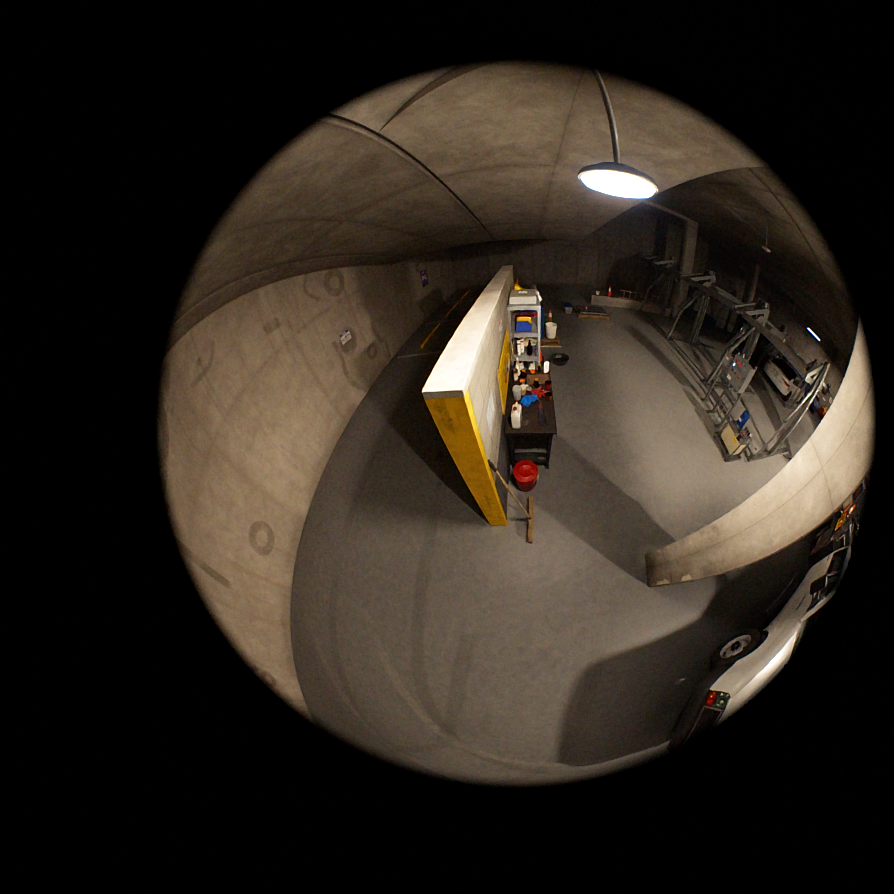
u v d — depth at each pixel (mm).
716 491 2422
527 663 1326
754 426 3161
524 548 2354
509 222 2889
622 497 2679
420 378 4819
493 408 1739
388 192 951
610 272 9306
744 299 5410
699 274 3947
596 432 3470
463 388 920
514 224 3033
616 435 3399
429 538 2445
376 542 2338
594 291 9575
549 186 1392
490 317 1496
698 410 3659
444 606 1839
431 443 3506
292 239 683
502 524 2512
